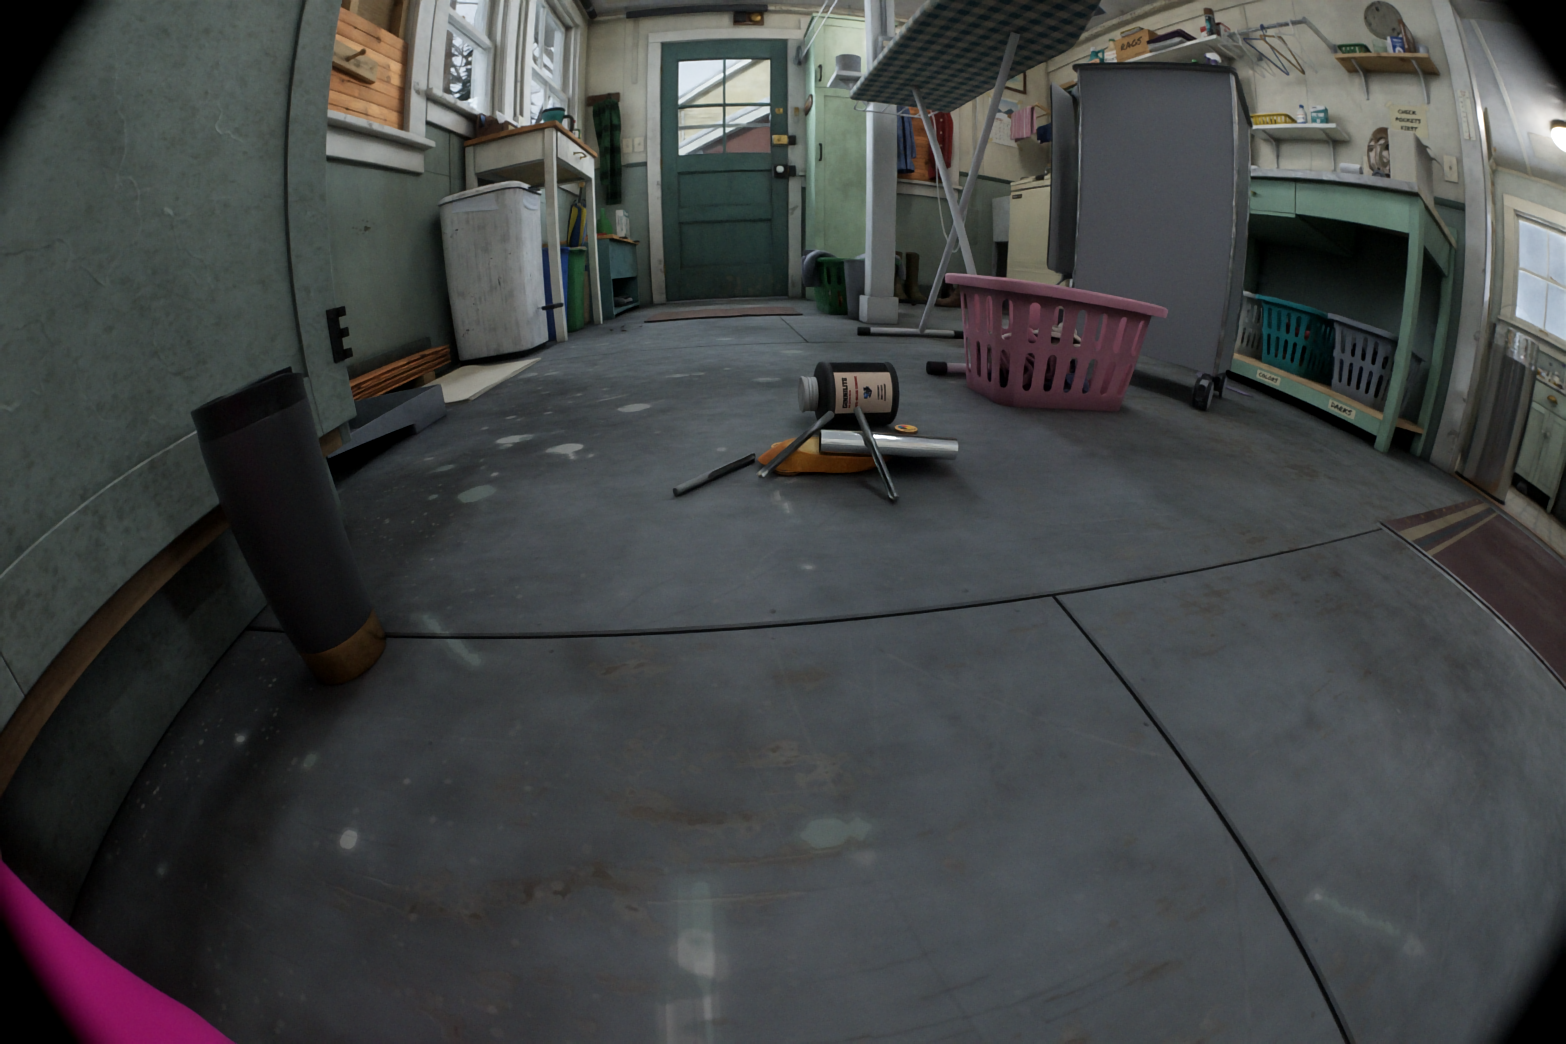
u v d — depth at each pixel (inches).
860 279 77.56
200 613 8.63
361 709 9.14
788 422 28.11
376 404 32.10
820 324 73.09
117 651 4.81
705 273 132.43
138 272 4.02
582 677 11.01
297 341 11.62
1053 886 6.38
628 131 108.87
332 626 9.21
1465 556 12.87
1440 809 3.81
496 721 9.56
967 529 17.27
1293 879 4.83
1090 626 12.38
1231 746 8.09
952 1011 4.77
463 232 47.60
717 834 7.72
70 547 2.87
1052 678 10.81
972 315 33.30
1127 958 4.87
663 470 22.06
